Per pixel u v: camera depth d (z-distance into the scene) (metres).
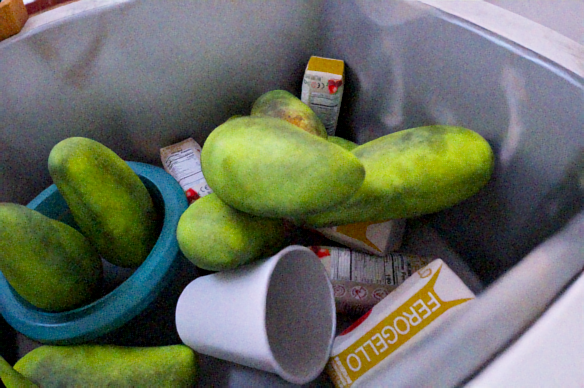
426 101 0.250
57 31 0.232
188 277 0.275
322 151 0.147
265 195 0.151
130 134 0.329
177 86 0.321
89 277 0.192
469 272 0.272
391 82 0.280
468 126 0.222
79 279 0.178
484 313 0.065
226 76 0.342
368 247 0.231
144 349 0.194
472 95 0.209
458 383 0.058
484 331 0.062
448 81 0.223
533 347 0.059
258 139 0.165
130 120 0.319
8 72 0.228
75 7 0.256
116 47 0.266
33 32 0.222
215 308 0.180
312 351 0.197
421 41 0.231
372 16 0.268
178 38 0.290
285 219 0.313
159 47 0.286
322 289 0.216
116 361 0.179
